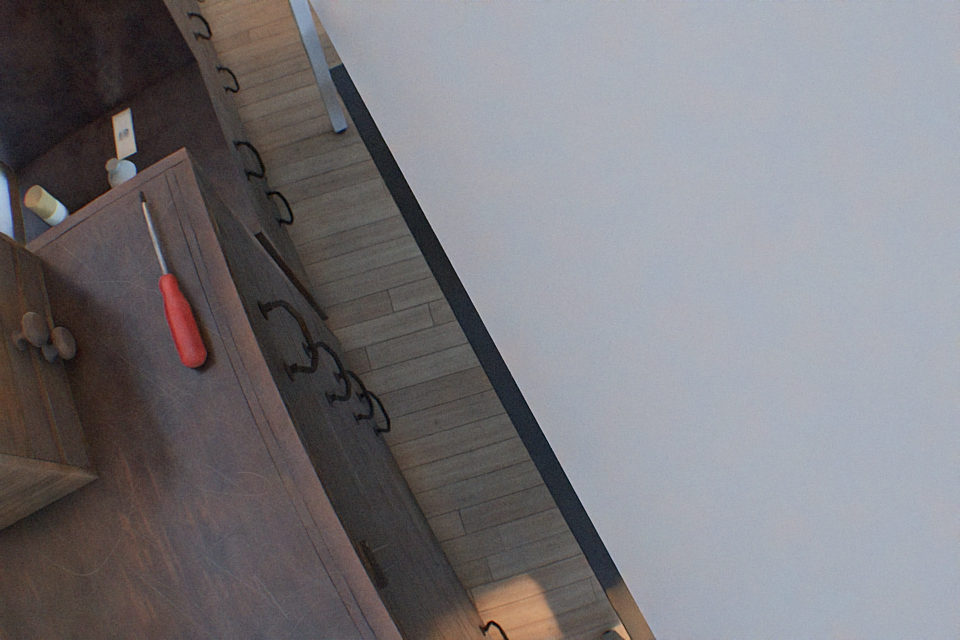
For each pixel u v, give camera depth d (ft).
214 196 2.275
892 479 0.336
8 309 1.622
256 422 1.838
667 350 0.615
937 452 0.286
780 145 0.316
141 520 1.743
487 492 4.482
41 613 1.633
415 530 3.338
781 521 0.522
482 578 4.312
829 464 0.407
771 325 0.412
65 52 2.856
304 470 1.801
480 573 4.322
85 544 1.711
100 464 1.786
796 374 0.406
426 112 1.143
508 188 0.880
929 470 0.297
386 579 1.881
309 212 5.055
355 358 4.737
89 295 1.940
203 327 1.914
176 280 1.900
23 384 1.553
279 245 3.778
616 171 0.534
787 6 0.255
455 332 4.797
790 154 0.312
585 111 0.531
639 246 0.565
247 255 2.451
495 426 4.611
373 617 1.687
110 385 1.857
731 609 0.778
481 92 0.777
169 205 2.030
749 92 0.318
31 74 2.818
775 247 0.367
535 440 3.848
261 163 3.820
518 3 0.538
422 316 4.828
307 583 1.710
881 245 0.274
